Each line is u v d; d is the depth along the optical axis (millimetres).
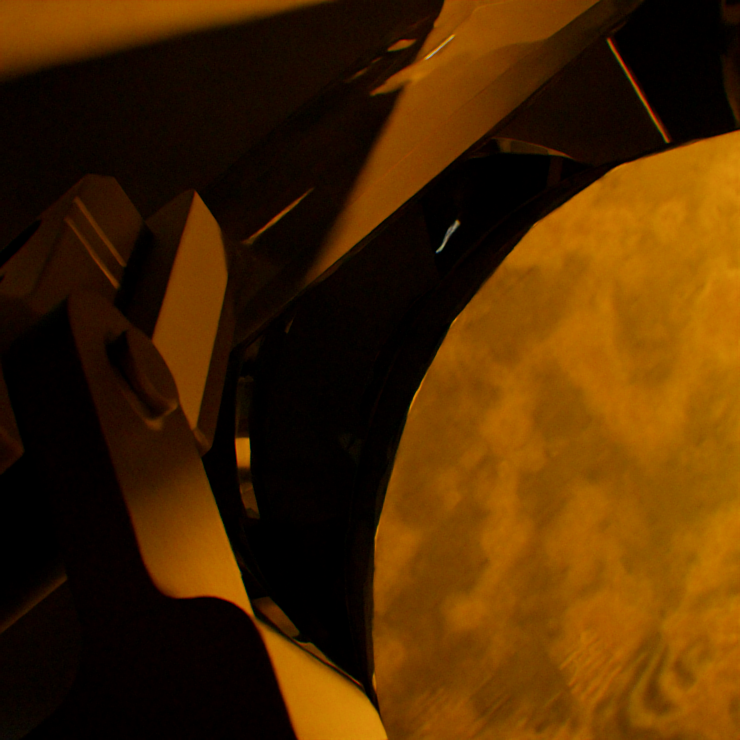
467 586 148
